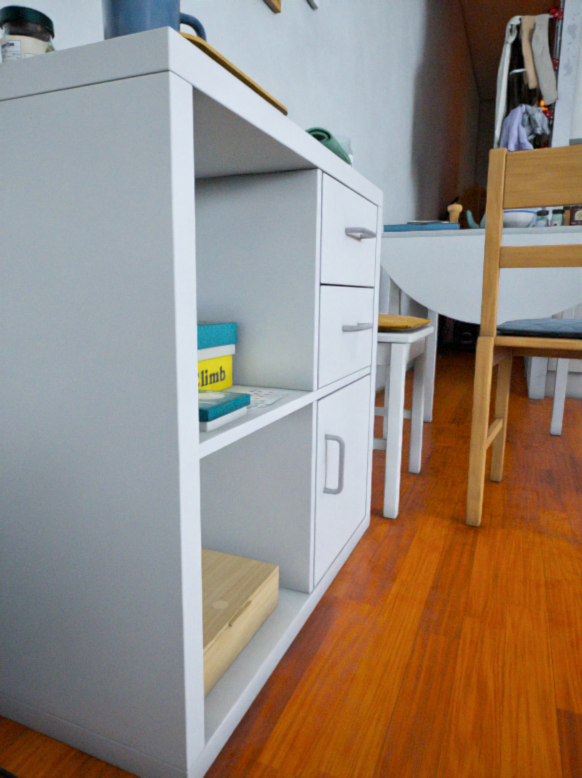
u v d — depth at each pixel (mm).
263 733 654
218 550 958
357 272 999
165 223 466
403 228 1803
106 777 592
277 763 612
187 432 508
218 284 872
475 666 777
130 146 467
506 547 1147
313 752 627
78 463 553
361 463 1142
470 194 4226
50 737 644
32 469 581
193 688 557
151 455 513
